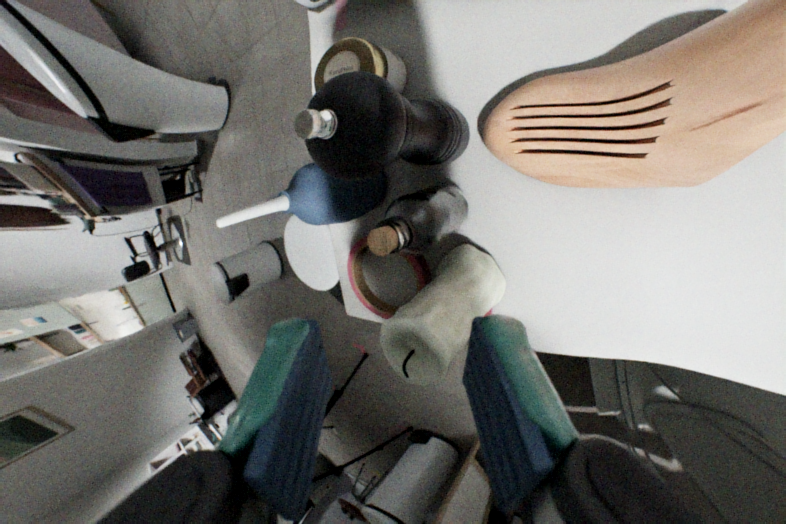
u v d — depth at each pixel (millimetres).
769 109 77
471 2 149
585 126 127
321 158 116
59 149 1265
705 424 562
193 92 1245
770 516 464
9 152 1375
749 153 84
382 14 182
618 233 165
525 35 143
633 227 156
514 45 150
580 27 128
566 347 215
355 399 1851
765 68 76
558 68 143
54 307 3785
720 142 84
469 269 199
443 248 243
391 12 178
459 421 1421
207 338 3806
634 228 156
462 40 166
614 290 179
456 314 162
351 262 283
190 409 3880
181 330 3621
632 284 169
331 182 183
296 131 97
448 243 239
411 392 1514
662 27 116
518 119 157
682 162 94
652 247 152
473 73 176
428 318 143
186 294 3710
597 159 128
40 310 3723
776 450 540
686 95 85
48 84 1017
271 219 1589
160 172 2031
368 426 1936
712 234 132
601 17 123
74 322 3914
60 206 1328
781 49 75
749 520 465
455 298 171
